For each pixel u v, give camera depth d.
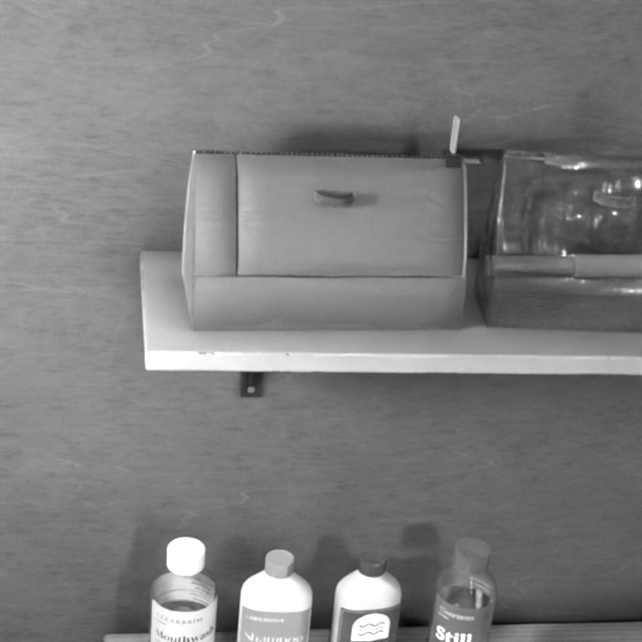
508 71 1.407
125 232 1.431
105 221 1.422
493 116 1.428
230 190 1.278
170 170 1.405
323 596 1.702
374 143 1.424
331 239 1.299
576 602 1.767
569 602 1.765
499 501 1.671
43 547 1.605
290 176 1.290
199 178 1.273
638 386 1.619
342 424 1.584
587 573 1.746
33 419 1.522
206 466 1.585
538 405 1.611
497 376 1.584
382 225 1.308
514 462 1.646
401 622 1.740
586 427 1.637
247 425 1.566
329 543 1.664
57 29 1.320
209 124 1.388
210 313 1.299
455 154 1.321
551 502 1.683
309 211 1.293
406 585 1.713
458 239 1.324
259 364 1.287
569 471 1.664
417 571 1.704
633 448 1.662
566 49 1.405
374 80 1.391
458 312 1.346
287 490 1.617
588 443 1.648
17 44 1.321
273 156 1.289
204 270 1.280
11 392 1.501
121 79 1.352
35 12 1.309
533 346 1.344
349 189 1.301
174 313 1.330
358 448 1.603
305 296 1.307
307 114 1.398
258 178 1.284
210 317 1.300
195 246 1.275
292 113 1.395
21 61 1.330
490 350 1.329
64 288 1.451
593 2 1.385
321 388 1.557
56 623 1.661
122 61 1.344
